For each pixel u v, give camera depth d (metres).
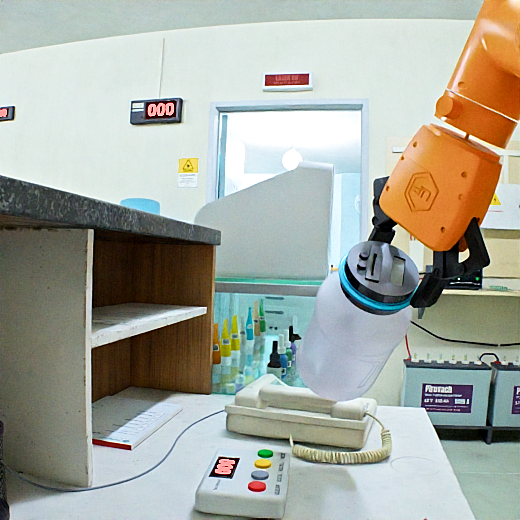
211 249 0.946
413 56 3.072
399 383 3.078
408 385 2.765
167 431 0.725
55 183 3.587
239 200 1.090
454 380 2.712
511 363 2.778
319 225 1.057
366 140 3.126
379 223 0.525
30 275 0.527
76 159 3.553
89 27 3.335
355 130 6.000
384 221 0.522
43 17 3.138
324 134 6.274
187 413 0.821
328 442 0.673
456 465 2.367
